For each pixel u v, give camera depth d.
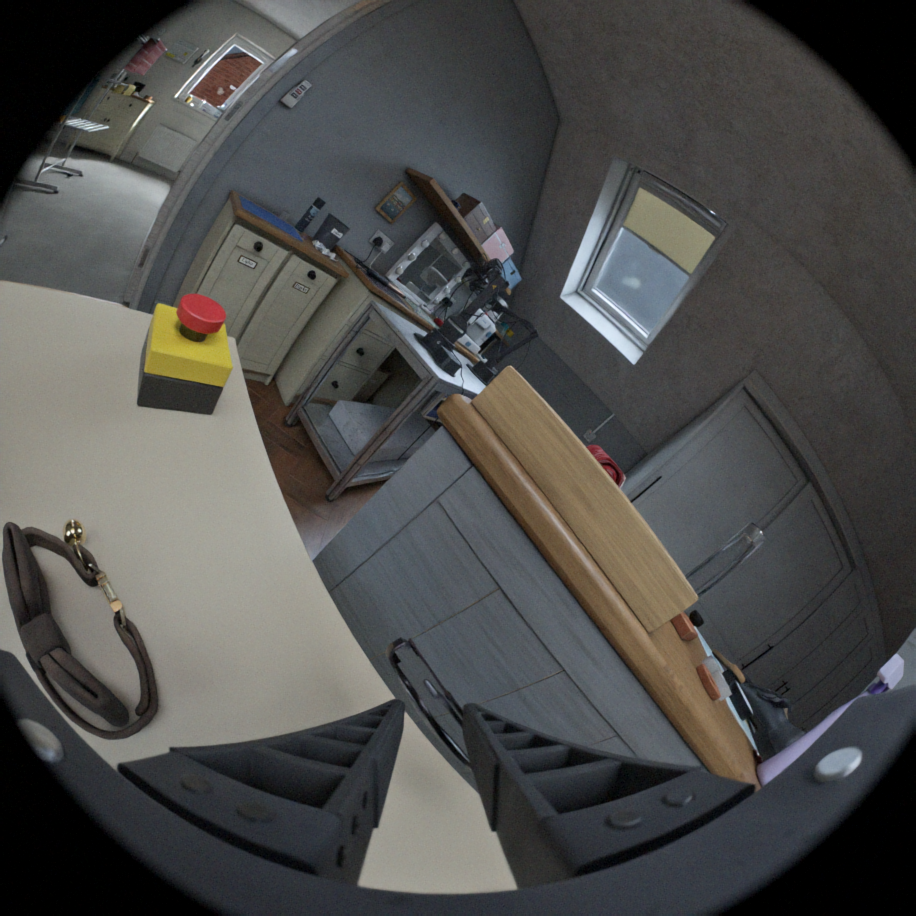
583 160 1.321
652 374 1.873
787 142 0.331
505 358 2.804
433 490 0.258
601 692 0.190
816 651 0.877
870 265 0.354
